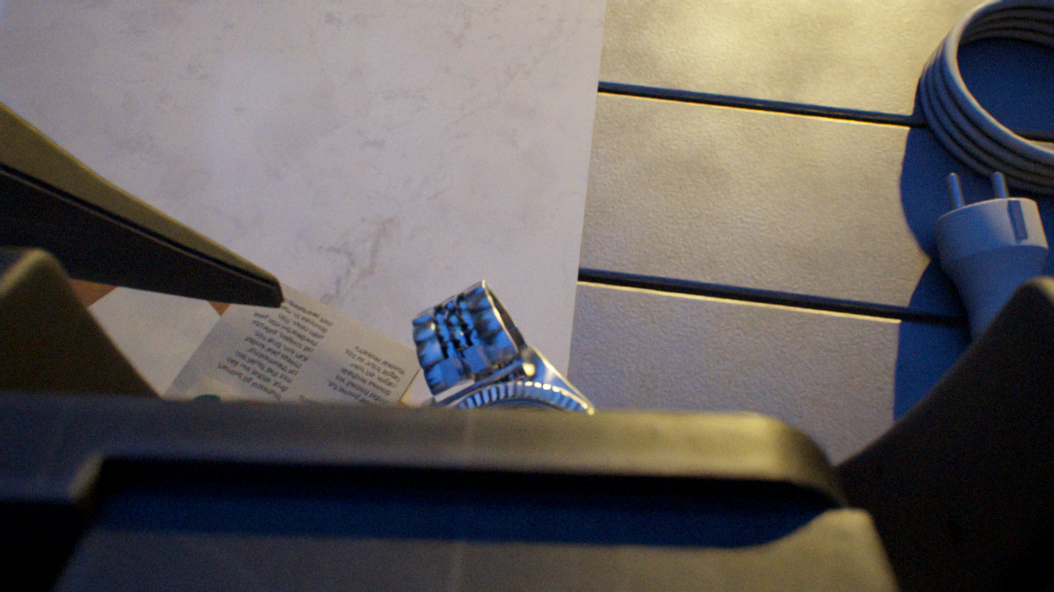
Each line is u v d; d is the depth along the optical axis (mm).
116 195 127
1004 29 361
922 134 342
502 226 315
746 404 289
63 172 120
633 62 355
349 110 337
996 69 358
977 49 362
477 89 344
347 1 363
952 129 330
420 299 301
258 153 327
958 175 304
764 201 325
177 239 134
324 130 333
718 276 310
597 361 294
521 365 143
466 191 322
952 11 372
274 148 328
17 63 343
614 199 324
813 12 370
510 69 349
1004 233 281
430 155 329
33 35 350
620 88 350
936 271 314
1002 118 346
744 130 340
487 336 146
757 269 312
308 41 353
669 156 334
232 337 287
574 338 298
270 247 309
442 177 324
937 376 295
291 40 353
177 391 278
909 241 319
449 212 317
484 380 144
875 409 289
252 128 332
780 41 362
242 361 284
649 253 314
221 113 335
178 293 155
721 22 366
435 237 312
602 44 359
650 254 314
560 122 337
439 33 356
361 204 318
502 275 306
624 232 318
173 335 287
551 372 137
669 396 289
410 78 345
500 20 361
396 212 317
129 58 346
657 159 333
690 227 319
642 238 317
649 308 304
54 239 135
